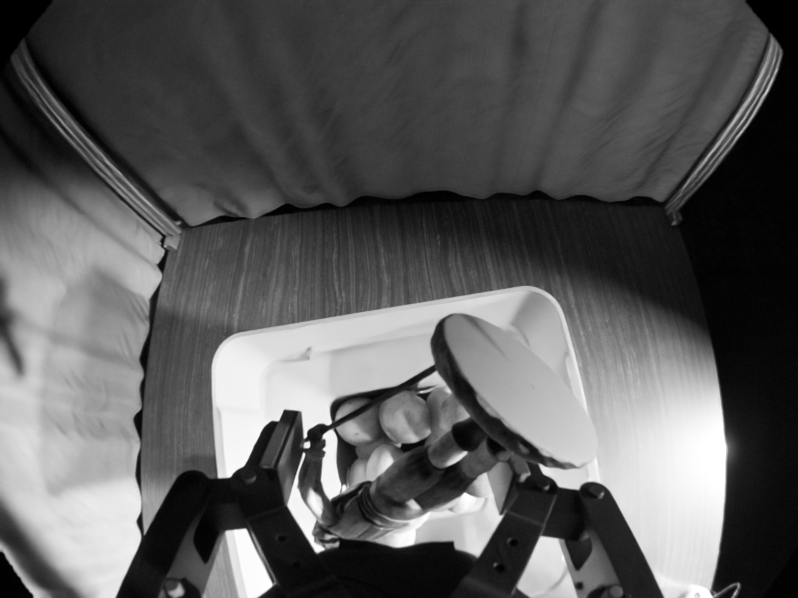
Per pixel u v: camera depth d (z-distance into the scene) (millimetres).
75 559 353
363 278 725
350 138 621
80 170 488
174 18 325
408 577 72
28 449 333
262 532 75
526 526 81
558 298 682
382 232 758
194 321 723
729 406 1238
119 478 559
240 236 786
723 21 237
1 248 308
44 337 414
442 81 501
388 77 477
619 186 692
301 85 477
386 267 730
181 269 772
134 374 659
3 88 188
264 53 420
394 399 495
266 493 94
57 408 437
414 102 539
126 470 586
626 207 743
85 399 503
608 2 315
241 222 800
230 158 615
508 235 735
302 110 529
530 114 552
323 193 763
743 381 1265
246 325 710
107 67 355
